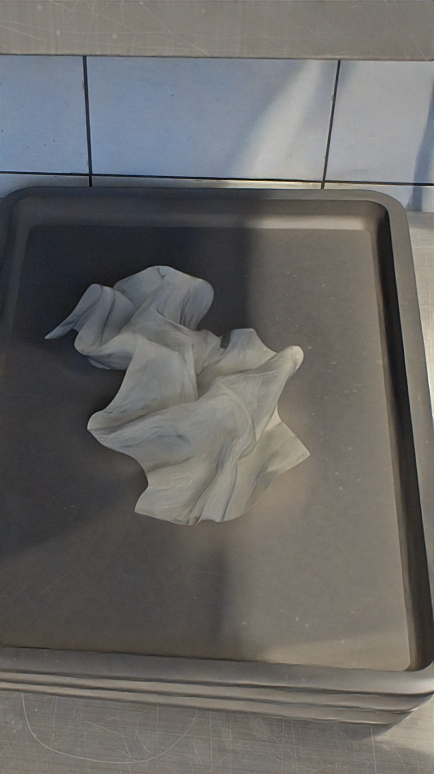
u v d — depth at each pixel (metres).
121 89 0.989
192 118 1.000
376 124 0.979
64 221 0.949
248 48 0.291
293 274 0.892
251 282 0.890
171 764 0.702
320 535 0.741
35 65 0.984
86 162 1.051
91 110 1.009
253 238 0.921
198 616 0.711
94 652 0.679
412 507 0.740
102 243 0.931
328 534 0.741
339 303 0.869
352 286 0.879
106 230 0.940
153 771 0.700
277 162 1.021
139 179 1.057
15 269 0.916
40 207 0.949
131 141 1.027
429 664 0.658
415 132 0.979
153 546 0.745
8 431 0.815
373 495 0.757
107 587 0.729
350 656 0.686
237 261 0.906
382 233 0.904
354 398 0.810
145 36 0.292
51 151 1.047
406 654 0.684
